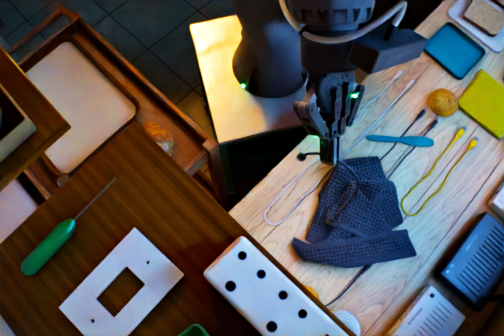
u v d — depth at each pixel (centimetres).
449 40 107.8
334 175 92.2
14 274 42.5
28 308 41.3
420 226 91.2
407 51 43.3
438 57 105.8
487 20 108.3
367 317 84.8
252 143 147.2
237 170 154.6
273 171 95.2
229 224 44.6
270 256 43.5
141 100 110.0
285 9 49.6
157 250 43.2
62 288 42.1
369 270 88.0
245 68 118.2
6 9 207.6
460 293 83.4
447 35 108.3
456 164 95.6
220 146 120.9
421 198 93.4
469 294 82.7
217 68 126.5
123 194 45.6
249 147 147.6
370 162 94.9
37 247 41.9
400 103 101.3
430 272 87.8
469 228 90.3
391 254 87.8
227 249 40.3
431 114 100.4
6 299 41.6
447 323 80.8
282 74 115.7
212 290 42.3
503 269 84.4
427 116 100.2
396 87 102.8
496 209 90.5
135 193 45.6
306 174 95.1
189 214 44.9
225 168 139.4
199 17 204.2
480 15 108.8
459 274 84.1
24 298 41.7
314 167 95.6
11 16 205.9
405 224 91.3
